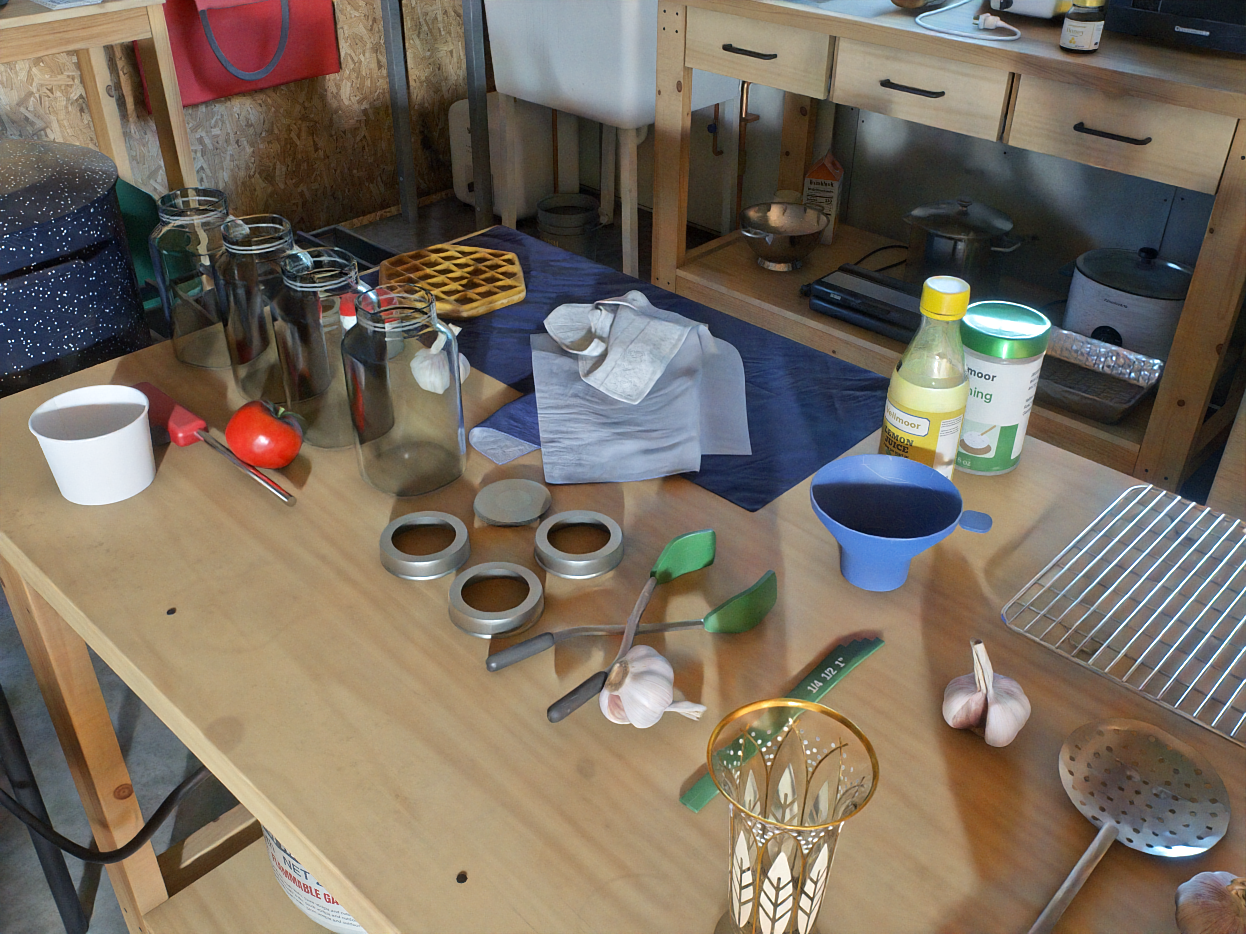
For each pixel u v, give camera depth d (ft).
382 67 12.062
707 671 2.772
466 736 2.592
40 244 4.033
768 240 9.793
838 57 8.166
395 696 2.695
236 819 5.163
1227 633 2.897
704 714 2.653
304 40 11.112
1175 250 9.039
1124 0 7.282
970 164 9.959
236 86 10.793
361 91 11.991
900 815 2.415
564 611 2.952
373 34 11.833
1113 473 3.501
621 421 3.697
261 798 2.450
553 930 2.183
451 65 12.686
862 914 2.216
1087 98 7.075
